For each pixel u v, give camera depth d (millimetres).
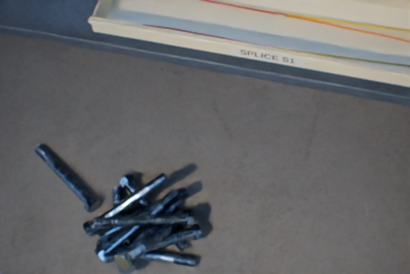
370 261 1143
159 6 1139
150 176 1233
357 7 1103
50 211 1212
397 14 1093
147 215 1128
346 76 1066
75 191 1208
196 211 1198
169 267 1156
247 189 1212
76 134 1278
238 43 1042
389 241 1156
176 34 1055
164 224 1148
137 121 1284
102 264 1164
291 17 1115
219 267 1152
